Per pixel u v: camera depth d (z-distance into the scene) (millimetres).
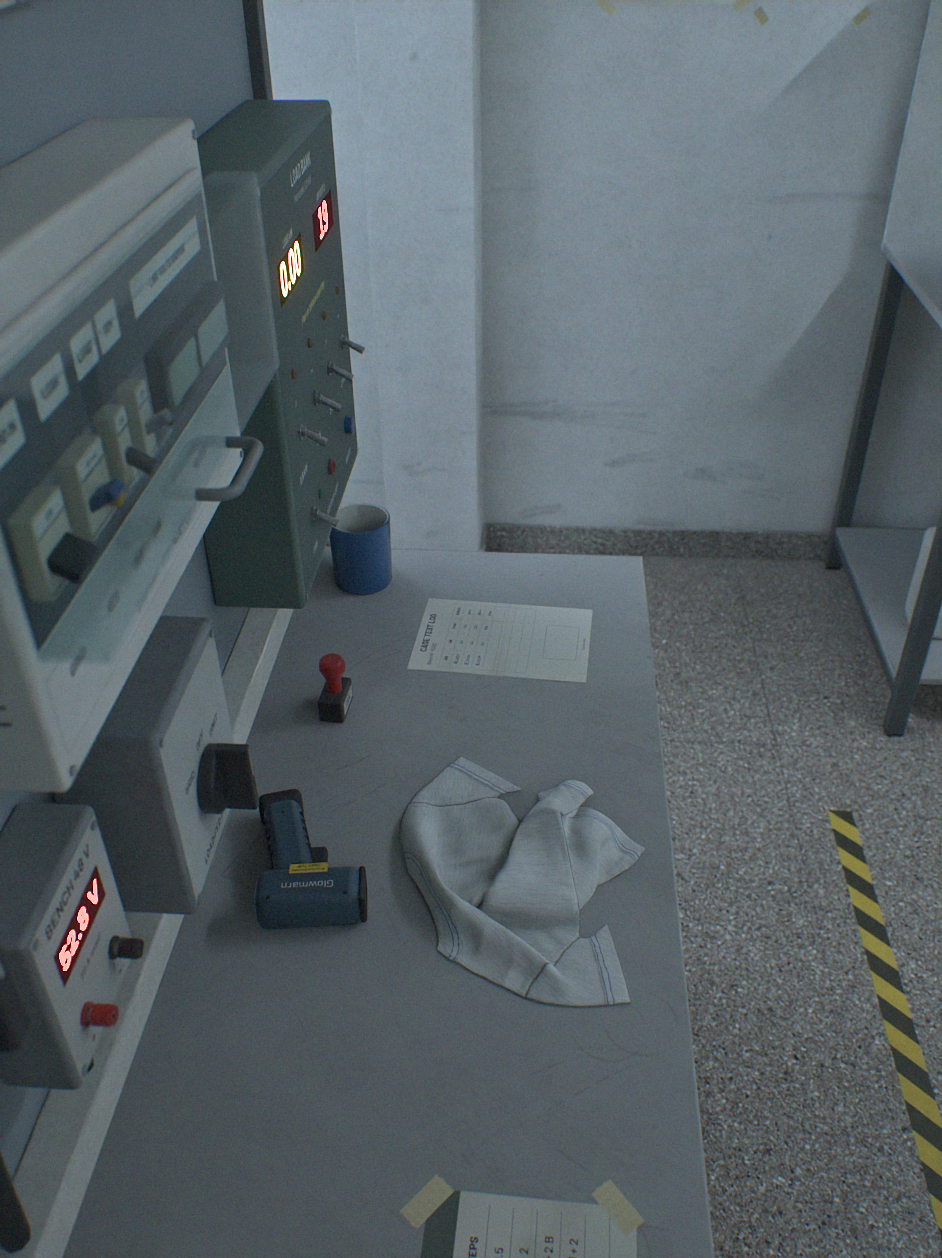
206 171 860
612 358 2770
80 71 729
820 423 2832
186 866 758
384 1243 753
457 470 2821
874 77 2355
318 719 1207
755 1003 1896
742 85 2383
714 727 2489
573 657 1292
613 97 2416
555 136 2472
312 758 1156
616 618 1358
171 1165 799
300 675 1272
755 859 2164
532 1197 777
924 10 2275
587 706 1220
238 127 995
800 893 2093
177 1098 842
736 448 2891
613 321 2714
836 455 2882
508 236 2610
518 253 2632
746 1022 1865
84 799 720
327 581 1434
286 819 1037
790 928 2026
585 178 2520
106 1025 659
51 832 650
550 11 2326
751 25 2314
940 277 2282
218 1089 848
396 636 1332
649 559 3075
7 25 630
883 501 2951
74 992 648
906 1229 1582
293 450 992
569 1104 835
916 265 2348
